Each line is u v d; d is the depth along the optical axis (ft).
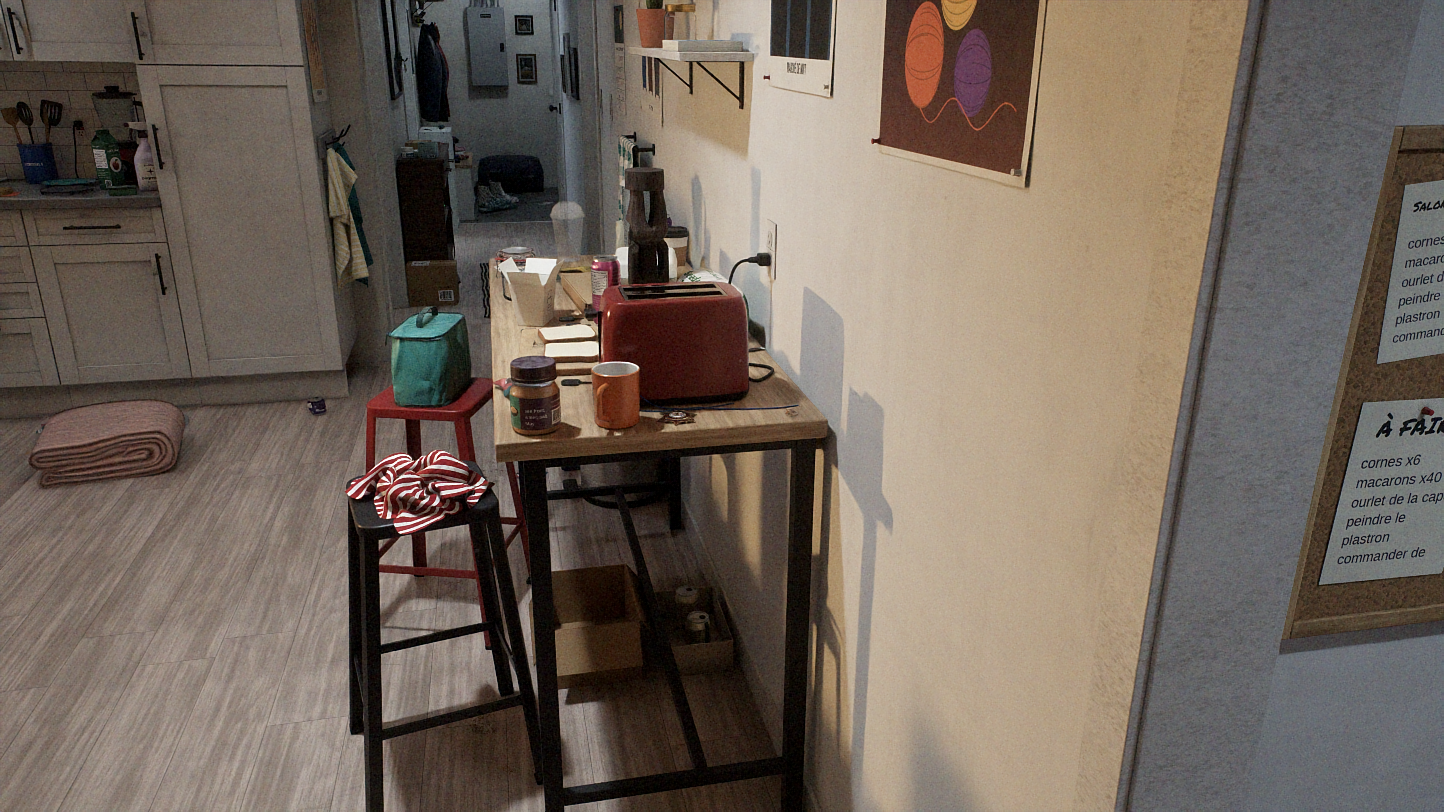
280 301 14.322
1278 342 2.786
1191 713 3.173
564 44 22.780
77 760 7.626
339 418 14.326
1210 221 2.640
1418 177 3.087
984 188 3.925
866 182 5.155
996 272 3.875
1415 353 3.301
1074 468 3.433
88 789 7.338
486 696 8.353
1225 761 3.273
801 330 6.449
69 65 14.501
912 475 4.822
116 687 8.462
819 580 6.436
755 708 8.224
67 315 13.804
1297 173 2.626
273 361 14.544
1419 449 3.433
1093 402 3.296
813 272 6.122
